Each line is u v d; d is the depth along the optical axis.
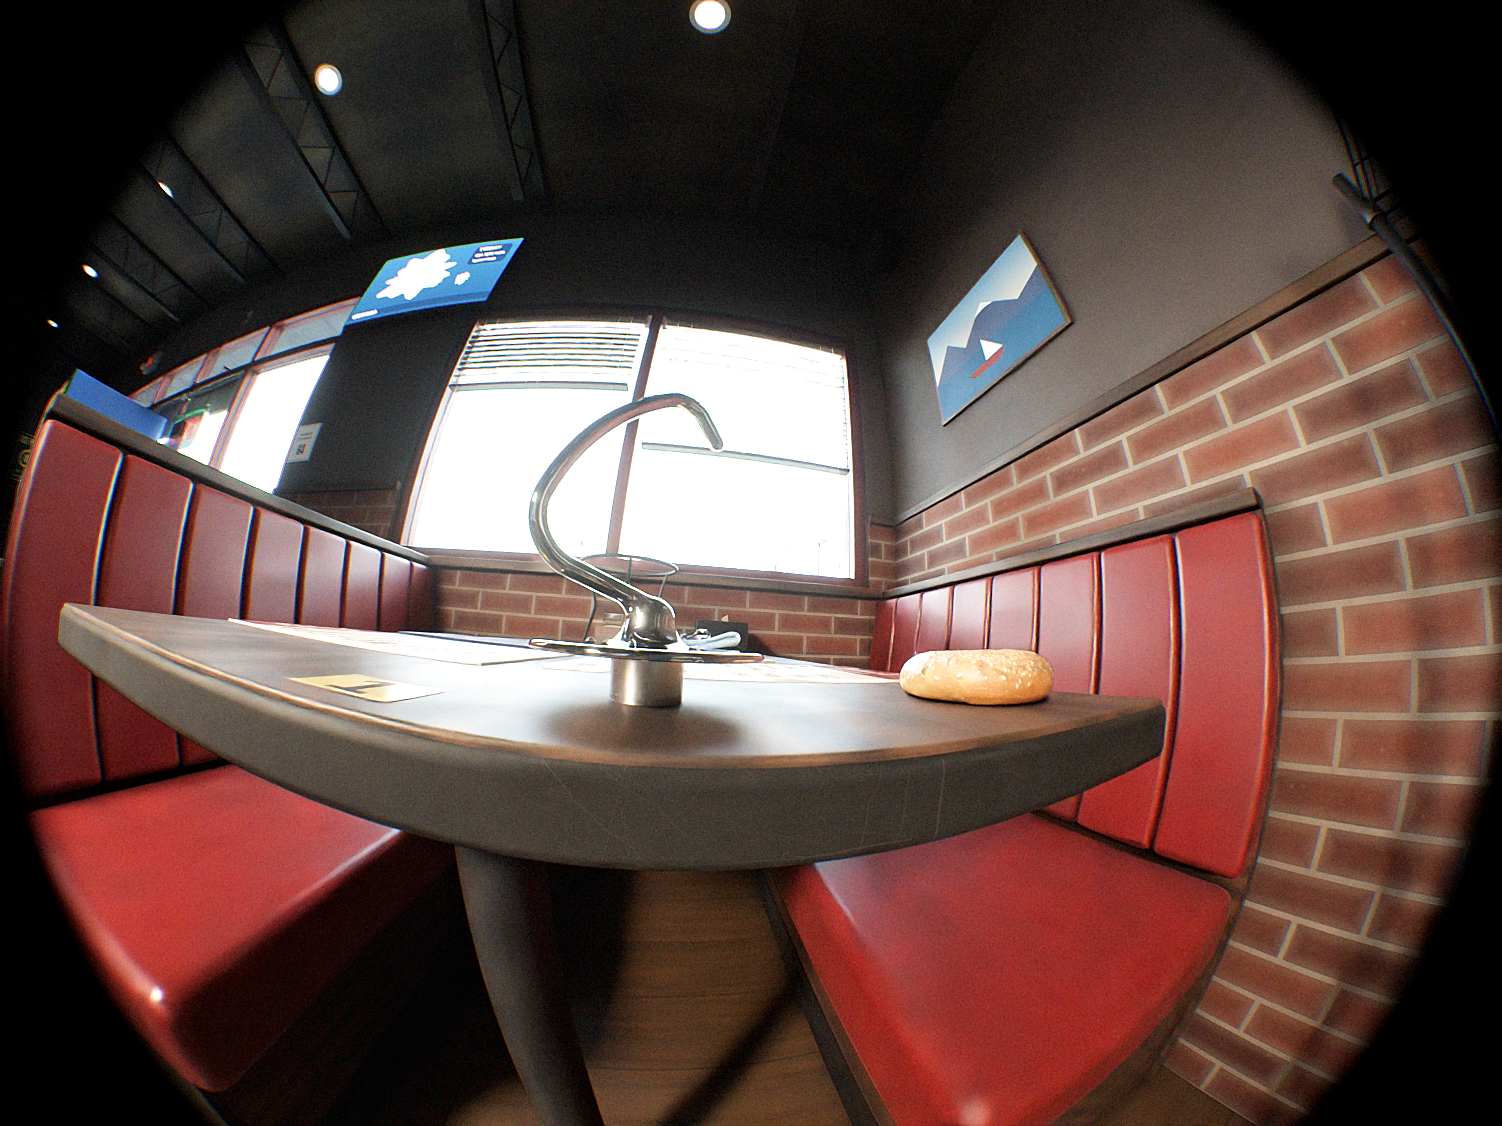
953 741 0.096
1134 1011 0.107
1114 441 0.515
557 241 1.301
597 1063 0.315
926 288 1.123
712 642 0.662
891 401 1.458
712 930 0.742
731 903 0.866
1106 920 0.220
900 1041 0.165
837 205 1.367
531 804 0.069
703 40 0.514
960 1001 0.184
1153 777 0.325
